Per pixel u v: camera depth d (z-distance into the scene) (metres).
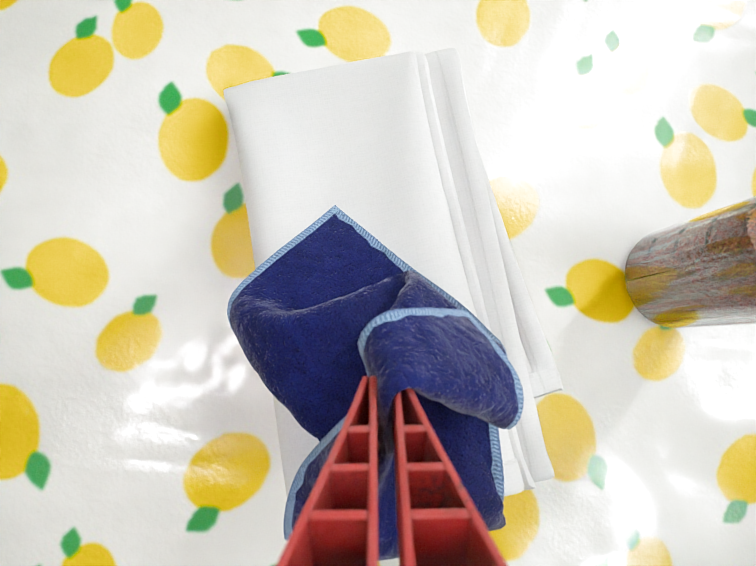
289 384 0.191
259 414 0.261
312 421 0.190
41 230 0.262
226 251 0.270
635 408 0.281
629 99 0.305
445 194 0.245
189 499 0.252
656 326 0.288
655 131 0.304
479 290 0.234
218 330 0.264
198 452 0.255
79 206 0.265
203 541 0.250
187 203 0.271
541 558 0.265
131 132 0.273
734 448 0.283
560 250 0.288
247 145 0.244
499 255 0.241
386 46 0.294
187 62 0.281
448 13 0.300
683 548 0.273
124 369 0.257
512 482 0.192
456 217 0.241
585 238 0.291
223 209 0.272
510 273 0.251
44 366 0.253
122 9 0.281
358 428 0.123
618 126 0.302
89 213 0.265
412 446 0.124
